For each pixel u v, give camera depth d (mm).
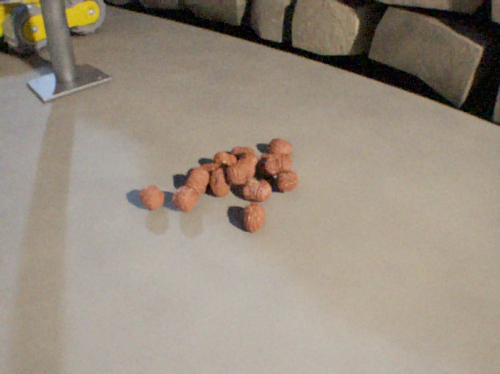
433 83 679
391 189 450
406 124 583
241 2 978
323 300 326
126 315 317
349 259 364
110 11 1397
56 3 671
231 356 285
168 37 1022
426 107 633
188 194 408
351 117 604
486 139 544
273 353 287
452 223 398
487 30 654
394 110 623
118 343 294
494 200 427
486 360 266
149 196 411
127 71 809
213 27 1258
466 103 744
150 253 376
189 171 491
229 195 449
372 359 278
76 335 299
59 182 479
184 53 895
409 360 275
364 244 379
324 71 773
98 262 366
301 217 415
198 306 324
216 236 394
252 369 276
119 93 710
